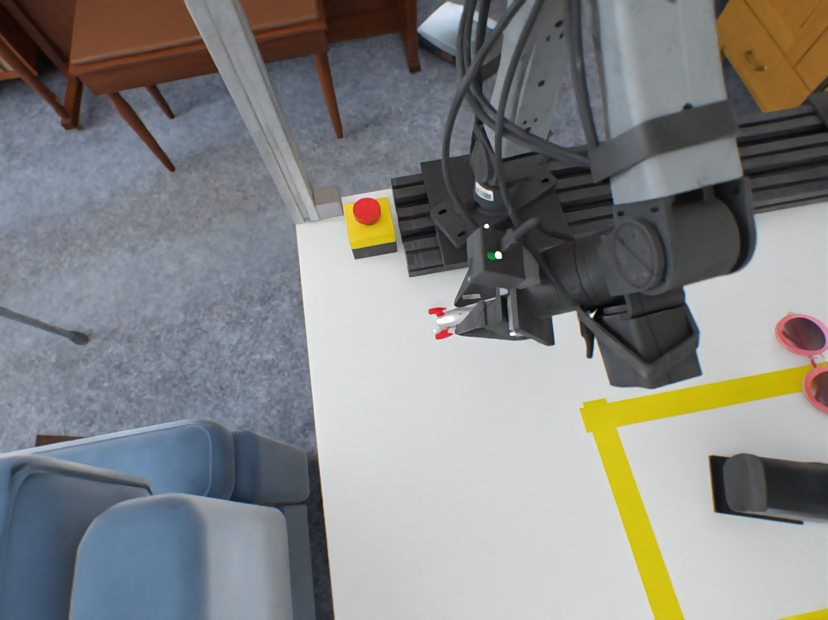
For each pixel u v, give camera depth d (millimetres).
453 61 1872
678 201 285
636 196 281
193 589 306
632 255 293
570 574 524
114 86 1366
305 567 1070
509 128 332
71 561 322
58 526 320
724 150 264
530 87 426
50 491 323
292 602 939
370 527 552
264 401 1386
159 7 1350
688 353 333
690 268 272
